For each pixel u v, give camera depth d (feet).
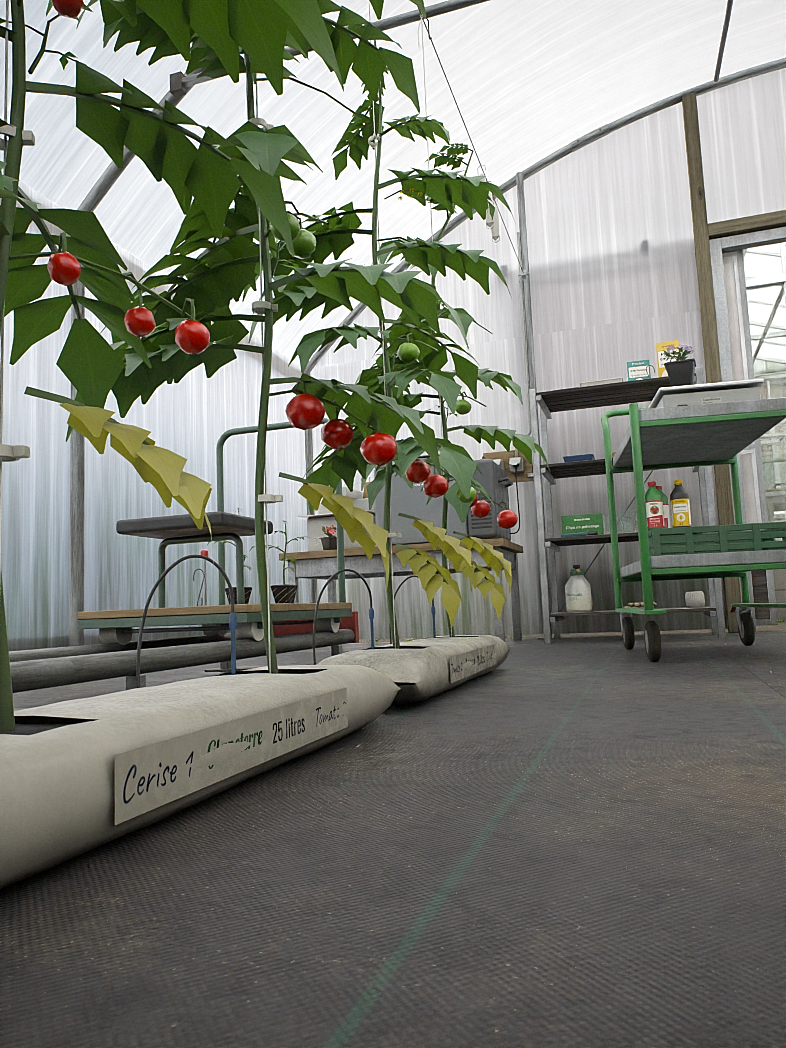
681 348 7.961
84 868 1.983
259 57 2.723
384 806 2.481
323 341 5.482
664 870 1.793
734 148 13.664
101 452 2.459
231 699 2.764
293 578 12.977
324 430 3.971
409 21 8.156
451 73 11.586
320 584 15.398
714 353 13.265
